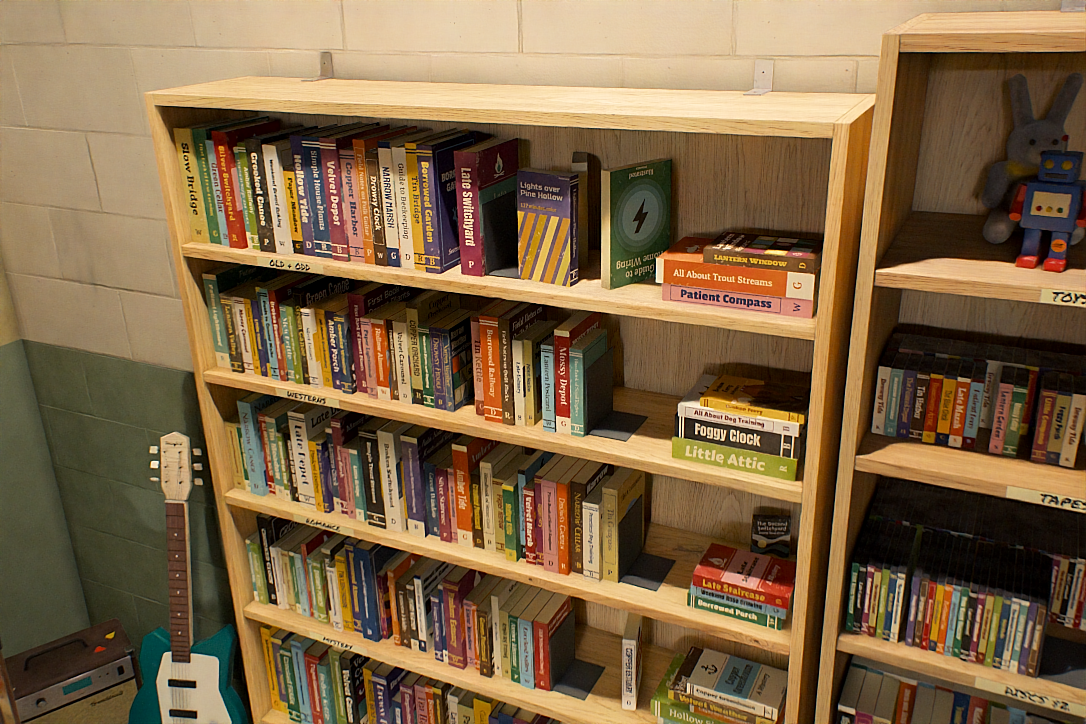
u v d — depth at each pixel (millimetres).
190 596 2634
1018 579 1474
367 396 1975
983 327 1633
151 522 2911
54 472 3041
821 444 1537
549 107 1578
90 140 2459
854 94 1595
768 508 1933
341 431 2055
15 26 2434
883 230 1340
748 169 1714
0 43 2478
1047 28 1181
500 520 1947
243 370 2107
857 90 1617
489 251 1756
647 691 2046
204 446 2682
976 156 1548
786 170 1685
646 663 2126
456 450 1925
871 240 1308
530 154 1894
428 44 1941
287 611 2336
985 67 1500
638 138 1784
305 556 2249
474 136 1814
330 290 2041
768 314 1529
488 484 1929
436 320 1877
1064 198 1260
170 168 1963
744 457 1633
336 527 2104
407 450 1974
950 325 1655
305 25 2055
